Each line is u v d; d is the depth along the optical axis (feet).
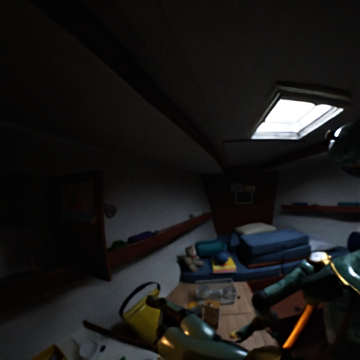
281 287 0.936
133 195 3.197
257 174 7.343
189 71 1.555
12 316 0.528
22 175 1.044
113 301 1.750
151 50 1.148
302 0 0.484
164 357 0.202
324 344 0.515
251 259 3.348
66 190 1.371
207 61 1.414
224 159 6.128
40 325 0.717
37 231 1.183
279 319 1.852
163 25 0.884
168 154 3.666
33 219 1.183
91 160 2.413
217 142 4.124
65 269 1.021
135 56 1.101
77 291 1.358
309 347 1.432
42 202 1.370
